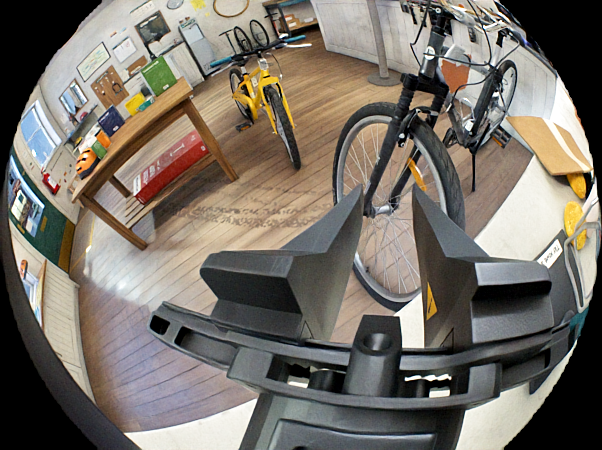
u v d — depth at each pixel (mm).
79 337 1293
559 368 73
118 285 1468
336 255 87
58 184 2145
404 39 1541
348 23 1936
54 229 1834
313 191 1391
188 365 1030
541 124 256
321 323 84
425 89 455
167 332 77
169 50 2582
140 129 1012
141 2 1726
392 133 559
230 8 2804
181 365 1036
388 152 606
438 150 489
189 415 868
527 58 561
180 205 1681
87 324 1367
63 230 2032
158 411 893
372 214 798
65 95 1997
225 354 72
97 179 1042
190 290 1269
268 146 1733
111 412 885
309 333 71
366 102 1739
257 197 1487
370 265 1079
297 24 3302
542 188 207
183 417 863
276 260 58
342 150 967
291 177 1496
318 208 1320
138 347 1148
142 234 1662
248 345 57
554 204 188
